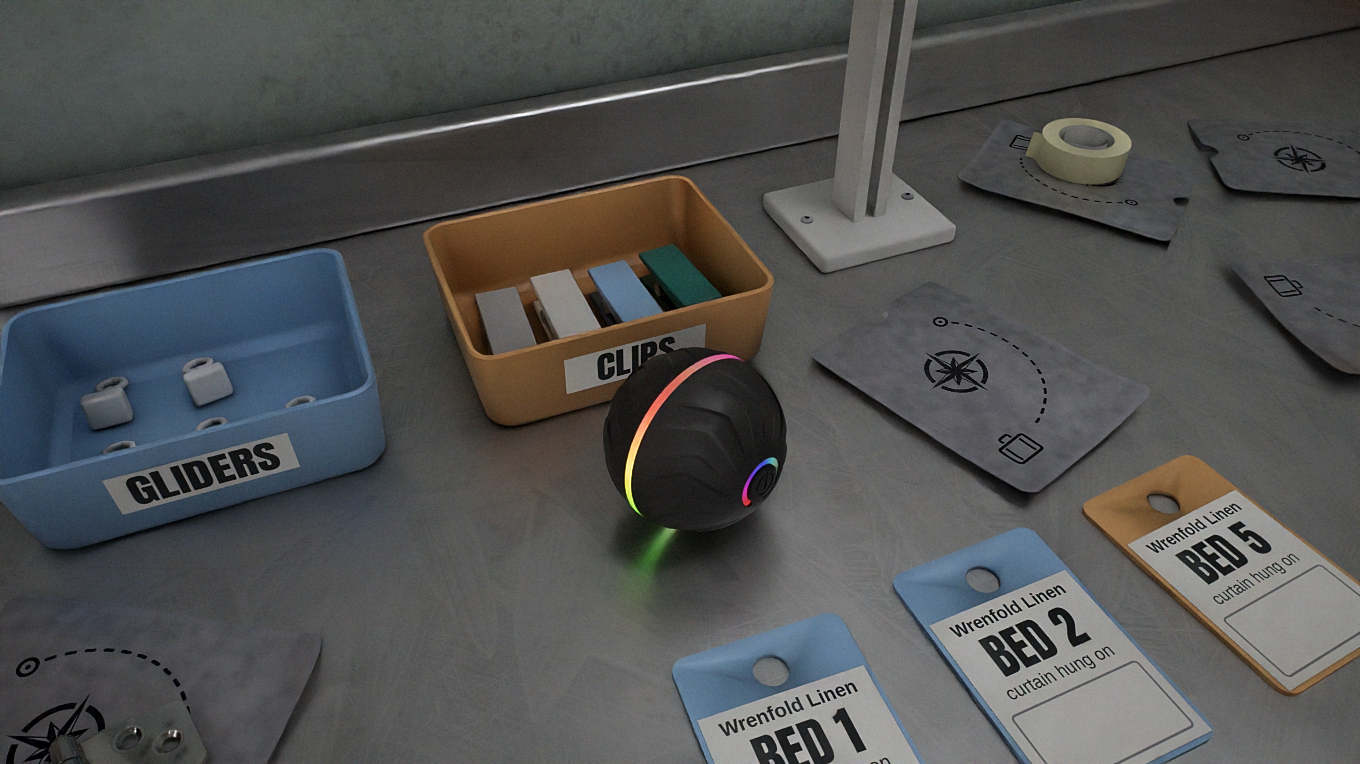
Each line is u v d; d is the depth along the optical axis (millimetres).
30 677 357
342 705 355
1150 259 572
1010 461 442
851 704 352
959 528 418
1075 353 498
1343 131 681
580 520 421
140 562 404
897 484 437
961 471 443
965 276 559
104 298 462
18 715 347
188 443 391
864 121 540
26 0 478
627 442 377
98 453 446
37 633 371
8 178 523
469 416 471
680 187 548
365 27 547
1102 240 588
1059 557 406
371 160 563
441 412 473
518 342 477
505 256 532
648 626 381
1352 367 488
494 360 427
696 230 545
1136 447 455
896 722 347
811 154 669
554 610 386
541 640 376
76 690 353
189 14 509
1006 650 369
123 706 349
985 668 363
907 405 471
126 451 383
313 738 345
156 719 342
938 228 576
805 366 499
